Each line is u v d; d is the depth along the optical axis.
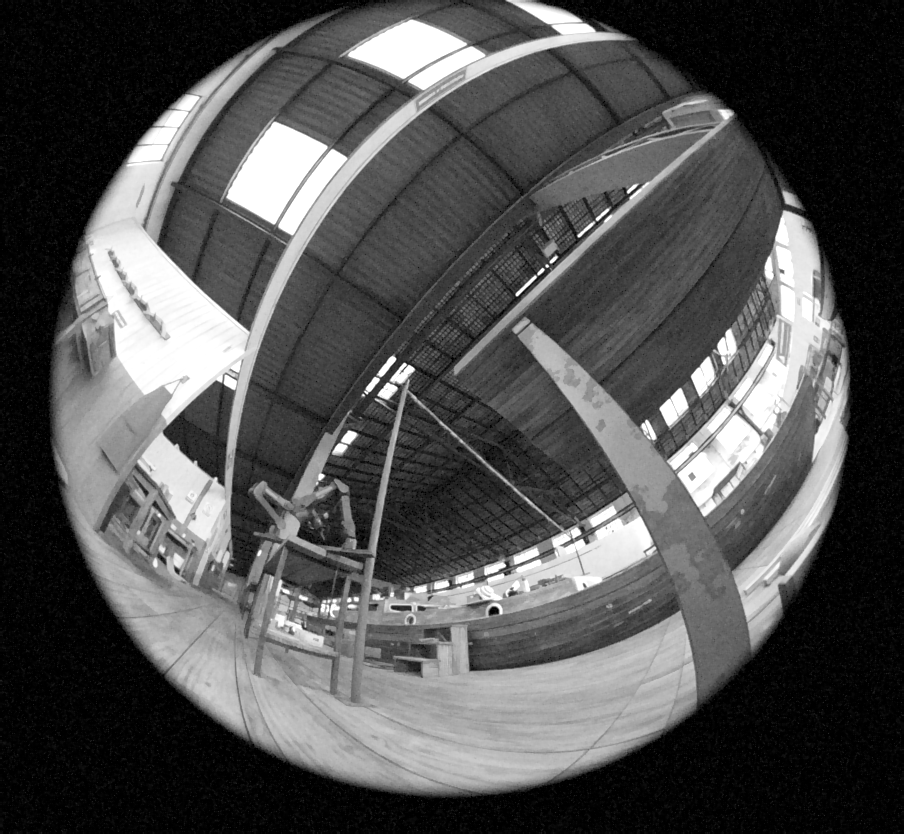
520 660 1.442
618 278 0.301
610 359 0.380
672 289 0.299
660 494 0.090
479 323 7.267
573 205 5.004
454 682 1.003
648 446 0.111
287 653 0.943
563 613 1.588
